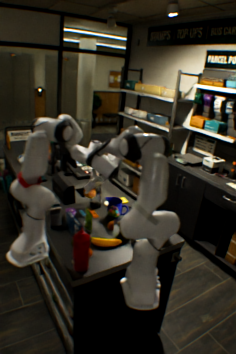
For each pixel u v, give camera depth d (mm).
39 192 1112
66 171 2275
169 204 3123
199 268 2583
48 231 1465
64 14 3331
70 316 1415
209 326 1933
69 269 1199
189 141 3224
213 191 2517
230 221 2521
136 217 970
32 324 1815
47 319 1873
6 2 2838
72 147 1502
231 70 2557
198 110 3044
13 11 3001
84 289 1215
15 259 1197
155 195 949
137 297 1027
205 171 2744
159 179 936
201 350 1733
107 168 1330
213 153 2922
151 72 3702
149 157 944
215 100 2618
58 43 3466
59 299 1542
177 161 2945
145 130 4019
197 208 2732
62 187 1773
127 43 4030
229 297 2233
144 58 3794
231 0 2132
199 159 2989
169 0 1952
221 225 2955
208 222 2898
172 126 2968
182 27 3010
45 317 1888
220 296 2240
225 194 2396
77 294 1202
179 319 1984
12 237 2768
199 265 2627
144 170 954
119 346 1624
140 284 1043
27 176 1124
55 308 1702
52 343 1693
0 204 3396
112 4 2703
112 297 1361
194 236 2847
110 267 1240
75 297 1202
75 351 1381
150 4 2629
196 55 2951
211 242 2836
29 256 1212
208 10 2571
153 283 1056
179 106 3319
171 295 2220
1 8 2914
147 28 3631
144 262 1045
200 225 2825
